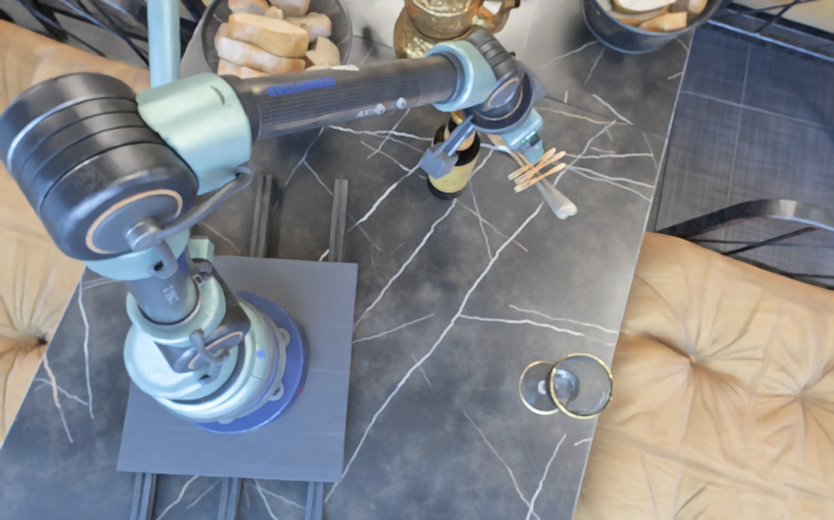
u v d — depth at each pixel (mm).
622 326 1135
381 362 816
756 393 1113
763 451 1059
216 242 846
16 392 1036
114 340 811
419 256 851
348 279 813
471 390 812
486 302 839
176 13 535
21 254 1090
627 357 1097
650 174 891
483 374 817
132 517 743
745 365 1112
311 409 773
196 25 1371
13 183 1129
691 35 946
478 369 818
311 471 756
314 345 791
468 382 814
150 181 240
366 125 893
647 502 1022
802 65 1781
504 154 890
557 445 799
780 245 1155
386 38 927
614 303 845
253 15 826
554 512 780
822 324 1106
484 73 424
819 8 1341
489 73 430
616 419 1070
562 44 935
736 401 1099
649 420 1060
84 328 813
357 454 788
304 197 865
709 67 1769
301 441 764
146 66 1344
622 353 1108
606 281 852
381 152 884
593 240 865
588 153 895
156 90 266
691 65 1769
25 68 1189
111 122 241
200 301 439
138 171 236
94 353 806
